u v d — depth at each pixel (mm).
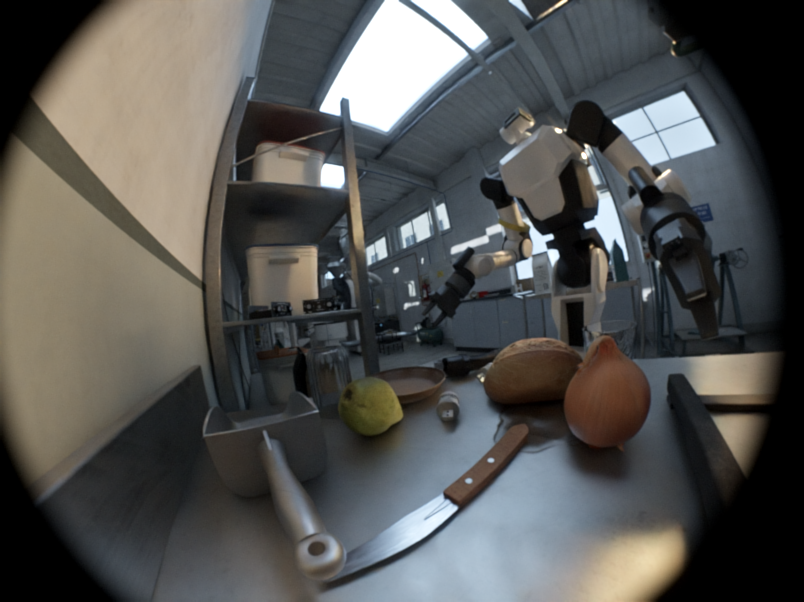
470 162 3540
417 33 1397
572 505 68
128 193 100
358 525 97
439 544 75
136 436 71
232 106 454
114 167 73
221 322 421
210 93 233
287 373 1014
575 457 106
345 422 210
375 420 206
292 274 734
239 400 723
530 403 221
